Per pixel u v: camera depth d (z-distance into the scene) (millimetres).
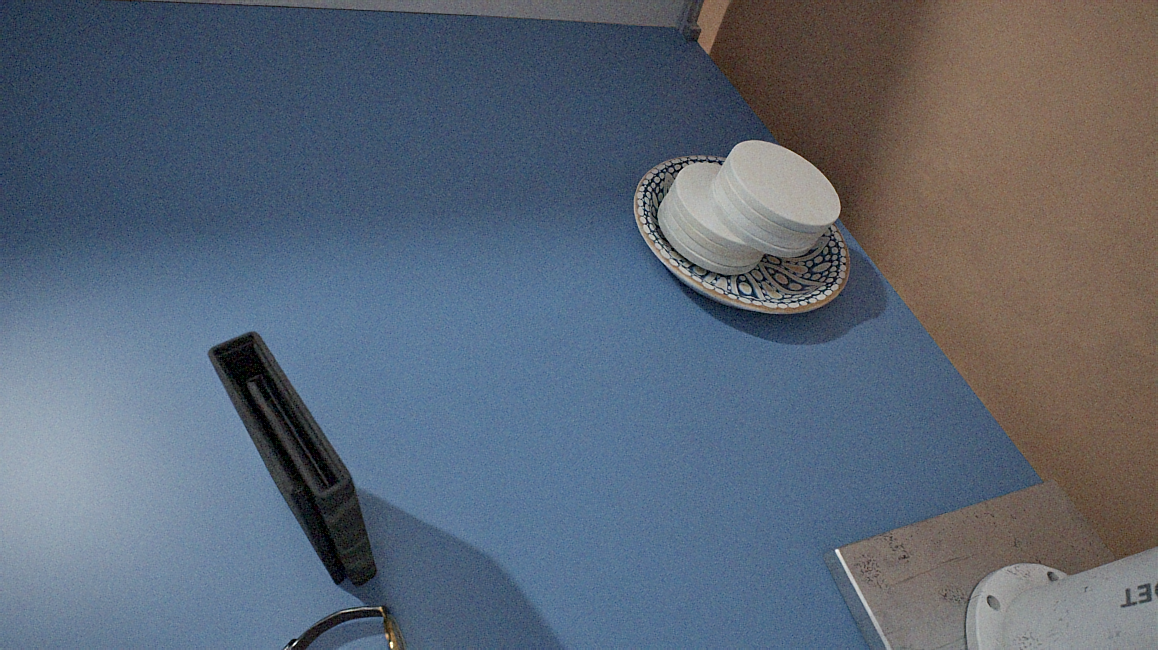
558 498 359
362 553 272
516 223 502
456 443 368
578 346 434
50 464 314
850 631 343
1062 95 439
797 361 467
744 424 420
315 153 509
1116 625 270
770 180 464
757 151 485
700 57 767
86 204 427
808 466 408
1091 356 441
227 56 572
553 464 372
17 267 383
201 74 547
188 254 417
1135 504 424
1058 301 459
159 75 534
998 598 344
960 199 526
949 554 367
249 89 546
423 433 368
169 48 562
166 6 606
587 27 758
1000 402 512
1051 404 472
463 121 579
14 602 273
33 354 349
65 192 430
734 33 801
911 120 563
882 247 613
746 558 358
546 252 488
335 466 219
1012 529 387
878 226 615
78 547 292
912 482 417
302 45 608
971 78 503
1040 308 472
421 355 403
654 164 596
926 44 538
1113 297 423
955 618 341
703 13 863
